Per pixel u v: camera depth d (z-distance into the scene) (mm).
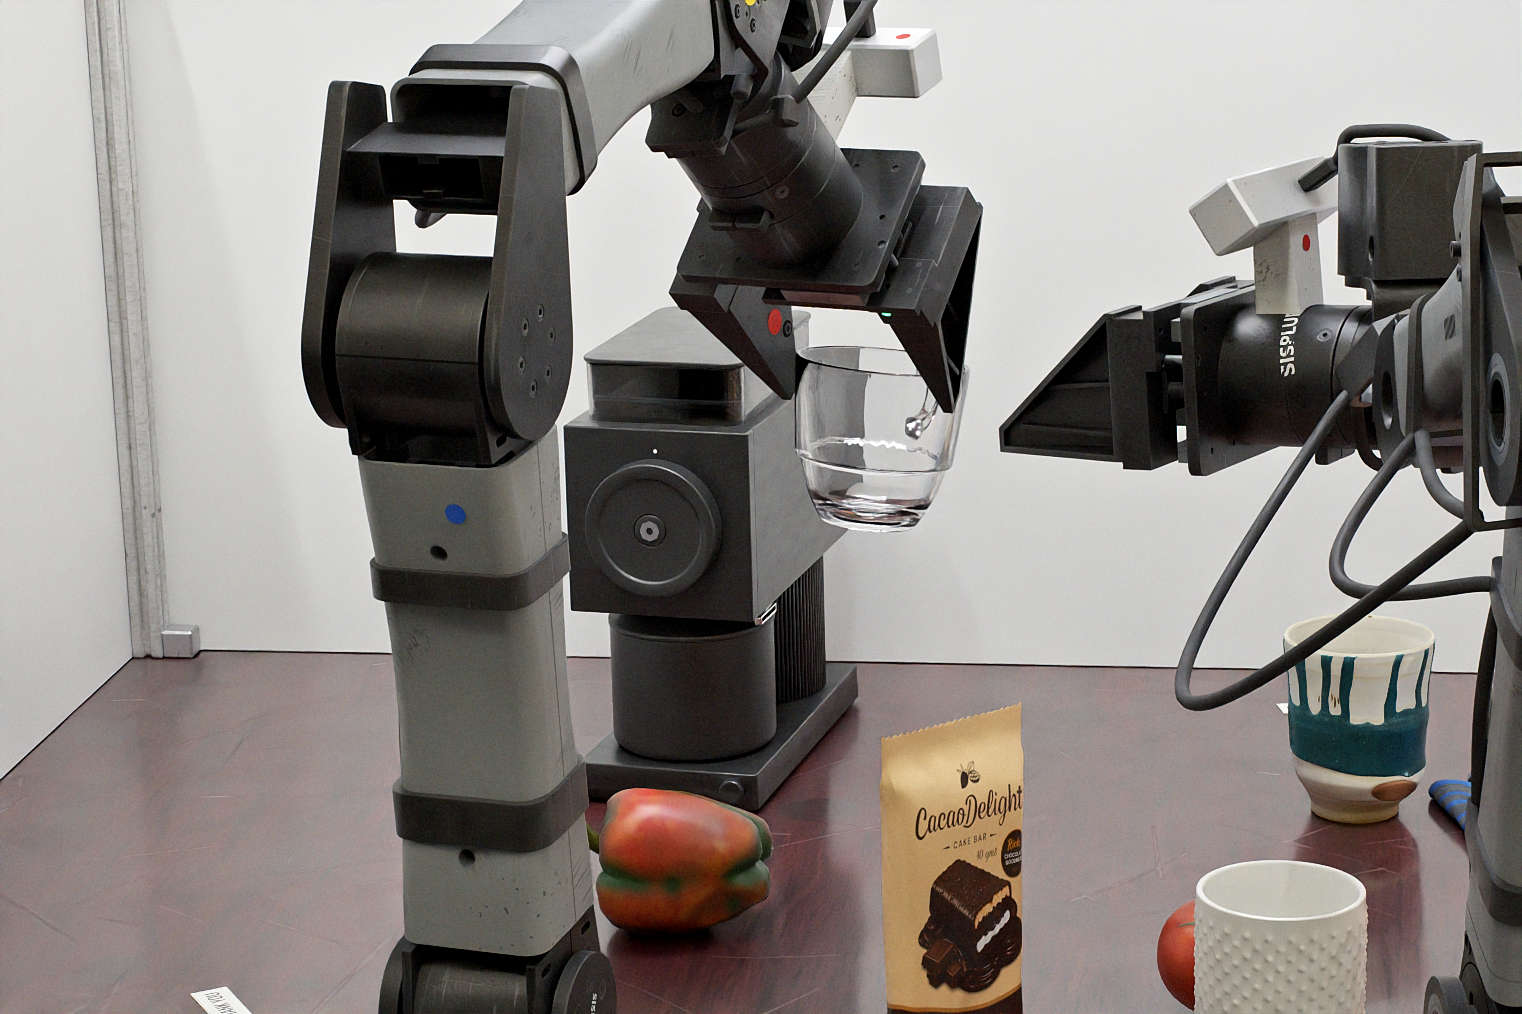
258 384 2202
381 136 1254
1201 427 1497
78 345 2134
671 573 1885
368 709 2123
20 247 2034
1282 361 1490
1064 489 2143
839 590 2181
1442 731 2029
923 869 1496
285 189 2168
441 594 1261
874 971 1698
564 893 1308
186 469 2224
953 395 1608
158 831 1921
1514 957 1233
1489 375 1161
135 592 2228
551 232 1245
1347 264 1472
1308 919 1425
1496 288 1147
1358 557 2127
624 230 2143
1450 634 2131
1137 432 1506
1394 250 1441
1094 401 1541
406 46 2134
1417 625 1894
